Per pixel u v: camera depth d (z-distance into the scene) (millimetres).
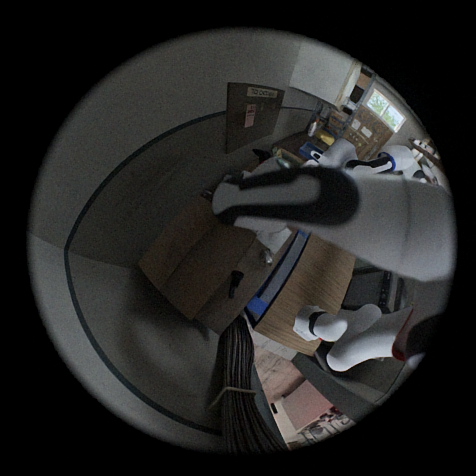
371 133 1029
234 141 434
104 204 176
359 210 66
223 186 201
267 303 1001
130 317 202
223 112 274
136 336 165
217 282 311
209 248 337
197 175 448
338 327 272
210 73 100
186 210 368
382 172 188
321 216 84
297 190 98
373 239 64
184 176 394
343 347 167
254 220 226
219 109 252
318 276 578
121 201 227
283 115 513
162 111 140
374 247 66
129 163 181
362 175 63
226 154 489
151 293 406
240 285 464
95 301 122
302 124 837
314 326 364
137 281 379
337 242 99
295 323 487
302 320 453
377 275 805
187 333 358
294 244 1200
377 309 181
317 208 84
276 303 522
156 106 116
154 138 190
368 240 68
